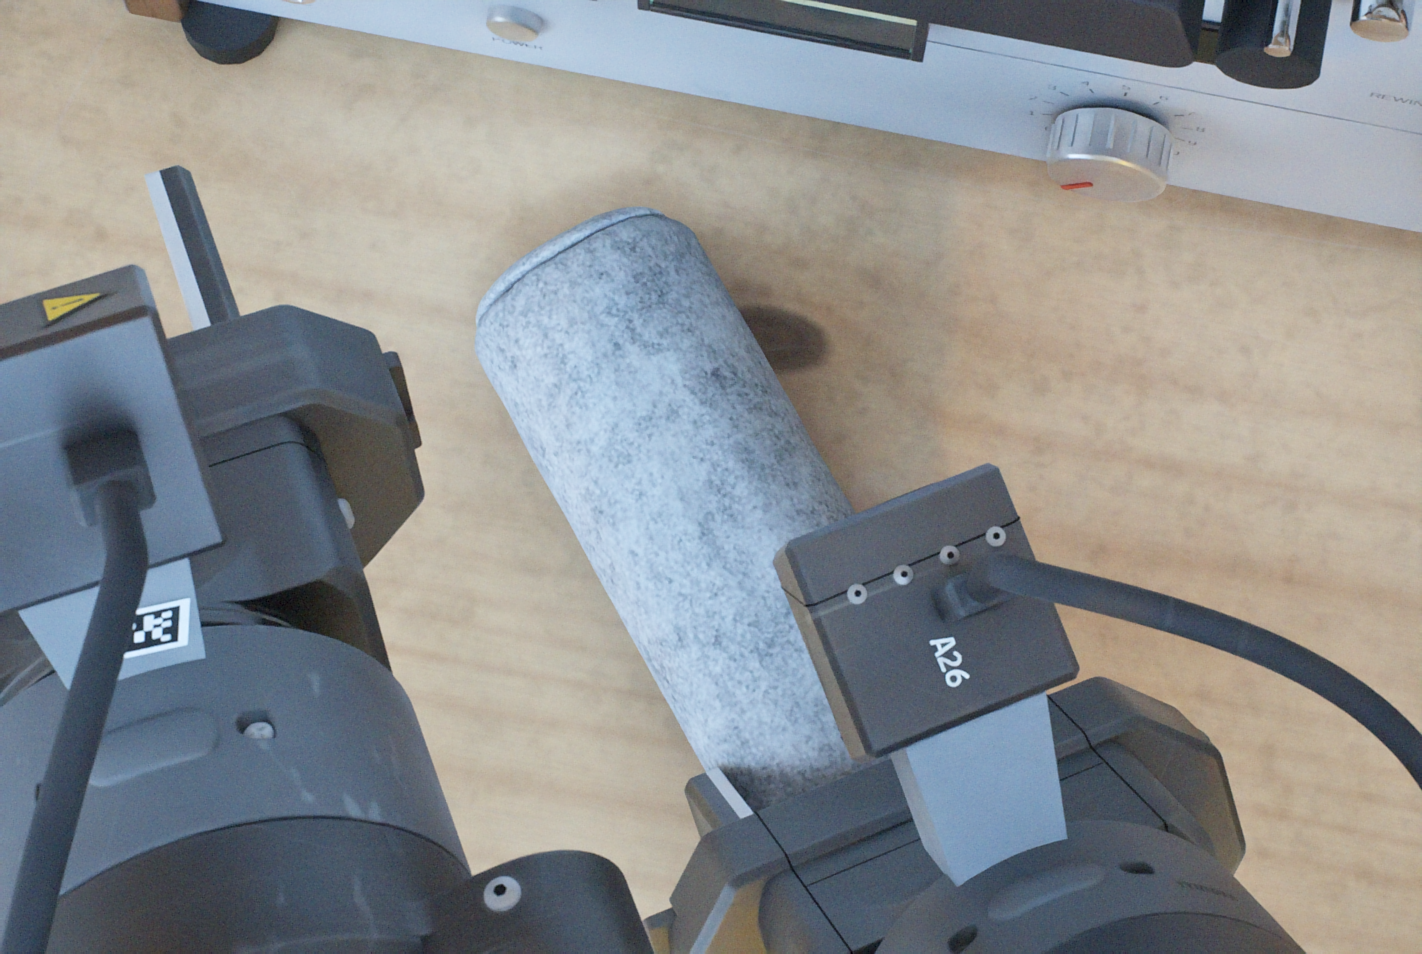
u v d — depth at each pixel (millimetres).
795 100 855
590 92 878
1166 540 850
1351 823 834
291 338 641
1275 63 717
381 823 569
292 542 614
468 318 863
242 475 624
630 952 552
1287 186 846
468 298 864
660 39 834
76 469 524
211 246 678
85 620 555
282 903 546
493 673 841
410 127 875
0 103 876
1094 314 864
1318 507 853
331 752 573
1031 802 641
